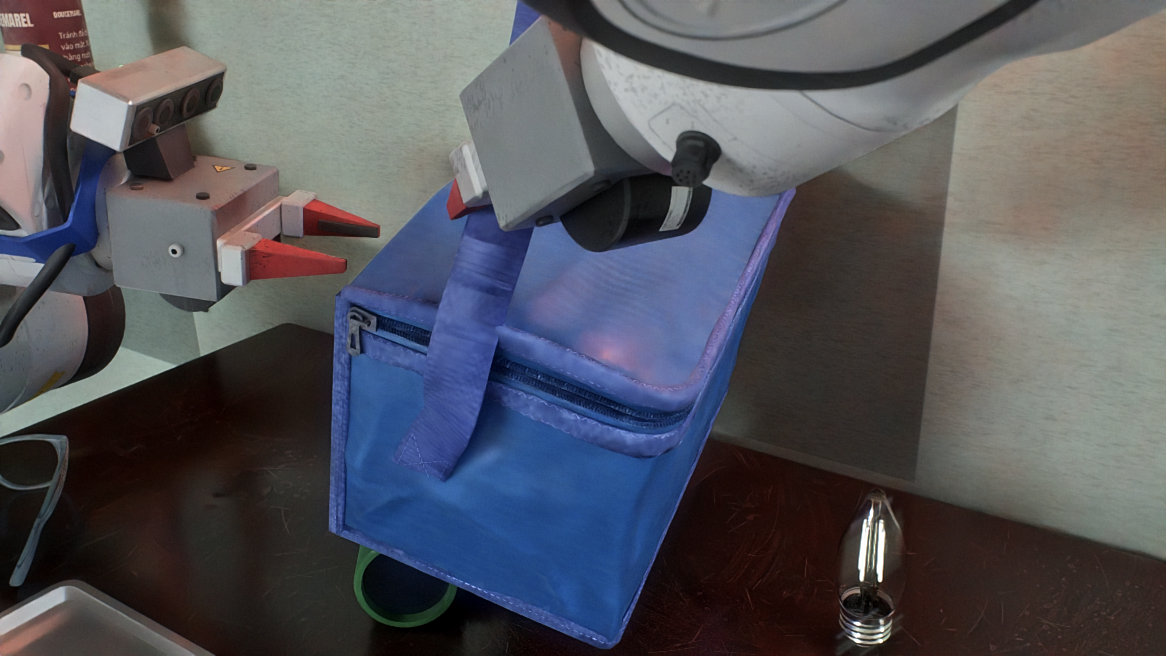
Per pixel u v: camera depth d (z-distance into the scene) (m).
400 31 0.782
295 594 0.566
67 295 0.576
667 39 0.155
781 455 0.712
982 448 0.627
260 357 0.884
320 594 0.565
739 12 0.149
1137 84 0.518
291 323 0.962
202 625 0.542
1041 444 0.606
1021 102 0.551
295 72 0.863
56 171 0.447
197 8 0.907
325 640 0.529
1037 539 0.601
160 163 0.473
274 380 0.838
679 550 0.598
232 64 0.905
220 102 0.931
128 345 1.165
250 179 0.493
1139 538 0.591
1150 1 0.183
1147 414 0.567
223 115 0.935
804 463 0.704
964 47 0.201
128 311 1.141
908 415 0.648
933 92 0.220
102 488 0.679
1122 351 0.563
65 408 1.305
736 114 0.232
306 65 0.852
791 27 0.154
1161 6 0.188
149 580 0.581
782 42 0.158
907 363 0.637
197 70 0.485
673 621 0.537
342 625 0.540
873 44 0.163
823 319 0.660
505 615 0.545
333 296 0.931
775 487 0.662
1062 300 0.572
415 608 0.538
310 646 0.524
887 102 0.220
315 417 0.772
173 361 1.122
